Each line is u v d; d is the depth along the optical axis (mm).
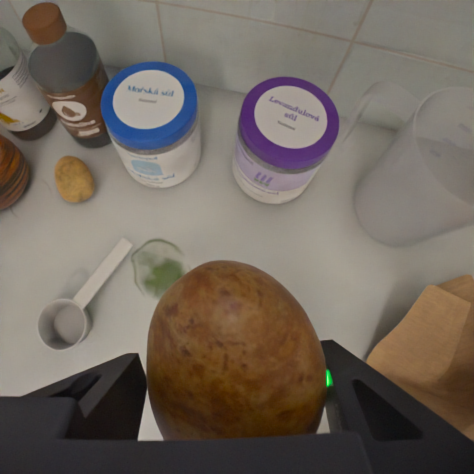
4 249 372
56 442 61
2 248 373
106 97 319
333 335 334
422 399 285
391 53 332
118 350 331
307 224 382
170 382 91
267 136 301
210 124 435
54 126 437
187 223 384
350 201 392
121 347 332
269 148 296
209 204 393
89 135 390
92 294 326
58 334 334
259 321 86
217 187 401
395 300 347
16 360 325
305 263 365
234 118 438
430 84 351
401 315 340
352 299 348
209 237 378
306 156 293
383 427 88
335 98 417
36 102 383
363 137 426
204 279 95
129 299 352
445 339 292
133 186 403
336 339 333
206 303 89
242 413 82
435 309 288
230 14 348
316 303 348
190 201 395
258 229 381
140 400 108
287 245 373
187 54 420
